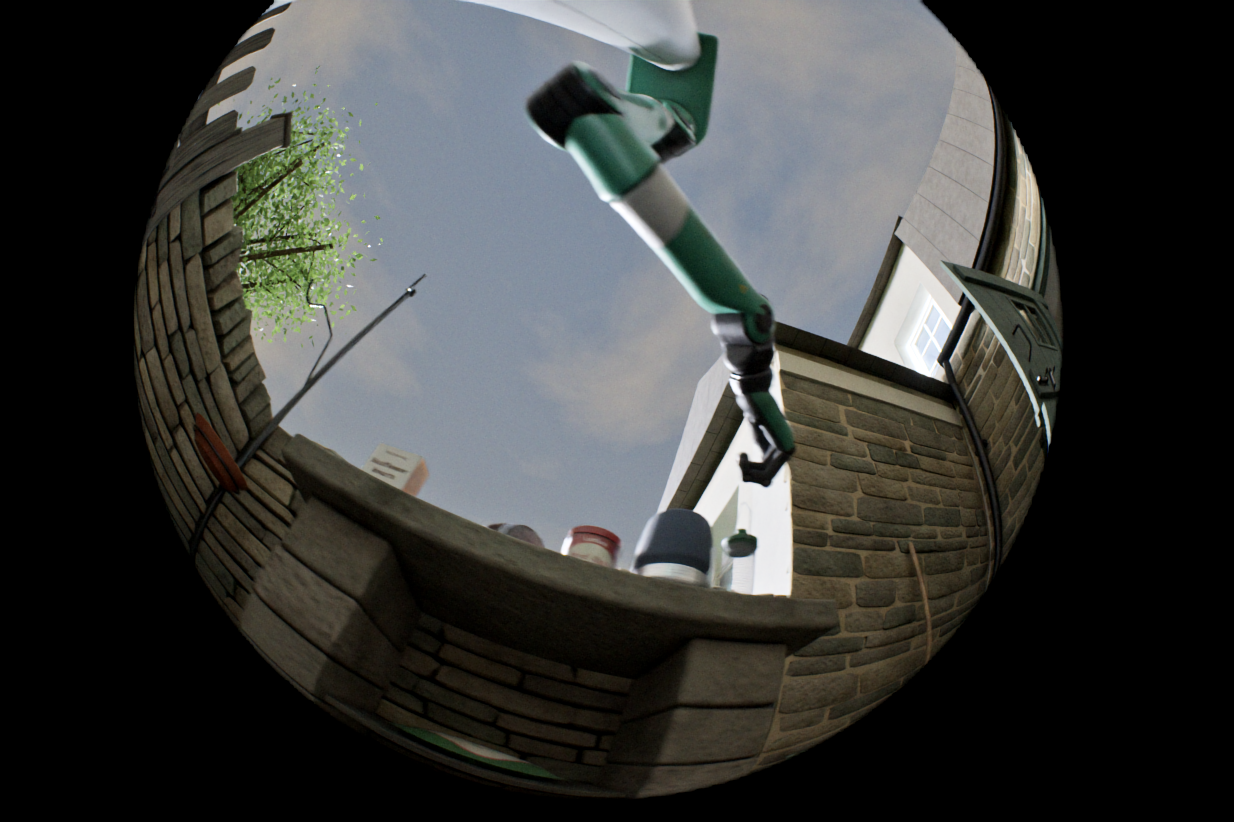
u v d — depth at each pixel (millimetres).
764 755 525
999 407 1522
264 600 410
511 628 724
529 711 694
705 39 839
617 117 504
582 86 471
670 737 403
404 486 767
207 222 711
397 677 671
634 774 365
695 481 2873
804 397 1901
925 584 1031
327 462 639
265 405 1141
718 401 2532
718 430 2621
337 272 6920
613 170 506
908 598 987
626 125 508
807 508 1361
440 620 835
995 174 1526
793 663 846
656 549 714
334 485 610
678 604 568
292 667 310
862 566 1146
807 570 1139
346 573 543
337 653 419
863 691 665
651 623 580
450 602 728
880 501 1402
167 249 545
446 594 707
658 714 508
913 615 905
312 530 583
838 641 891
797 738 559
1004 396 1490
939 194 2378
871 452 1646
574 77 470
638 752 441
